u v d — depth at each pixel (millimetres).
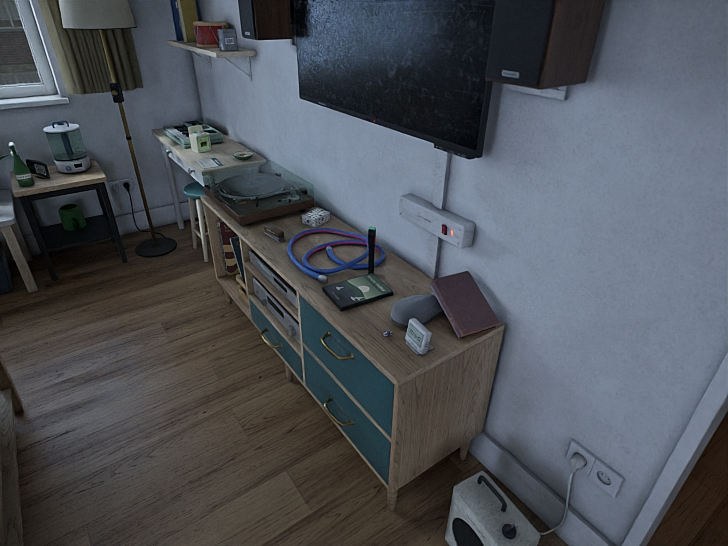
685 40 812
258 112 2395
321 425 1794
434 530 1445
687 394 992
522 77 876
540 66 841
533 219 1186
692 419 987
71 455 1666
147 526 1446
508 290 1328
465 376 1344
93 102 2784
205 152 2527
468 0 1070
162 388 1954
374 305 1427
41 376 2007
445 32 1152
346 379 1415
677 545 1414
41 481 1576
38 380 1986
